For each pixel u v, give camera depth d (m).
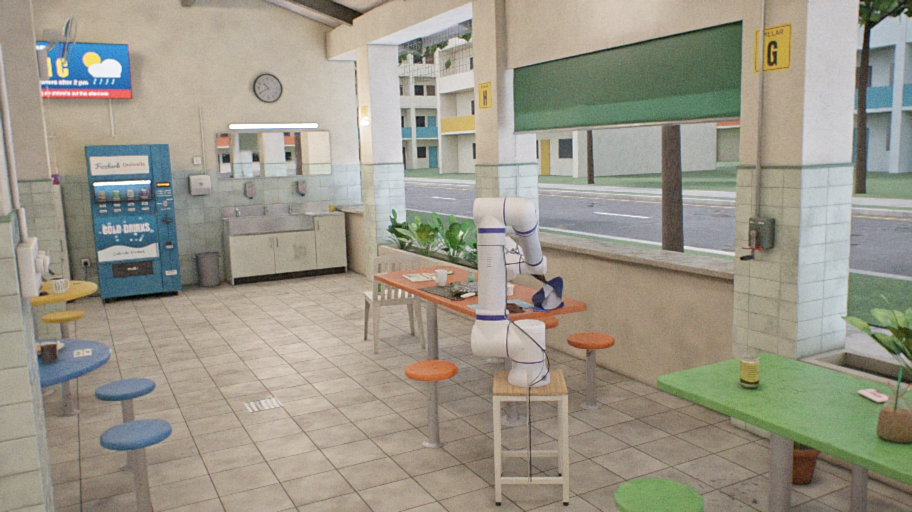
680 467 3.735
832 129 3.781
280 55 9.814
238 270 9.434
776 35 3.759
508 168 6.371
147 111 9.126
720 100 4.282
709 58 4.325
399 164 9.111
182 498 3.568
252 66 9.659
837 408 2.443
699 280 4.513
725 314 4.355
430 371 4.008
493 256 3.396
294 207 10.129
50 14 8.521
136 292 8.593
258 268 9.553
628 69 4.950
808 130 3.695
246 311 7.838
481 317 3.411
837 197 3.851
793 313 3.821
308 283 9.426
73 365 3.252
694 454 3.886
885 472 2.014
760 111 3.845
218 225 9.688
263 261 9.573
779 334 3.911
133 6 8.918
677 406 4.602
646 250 5.178
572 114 5.545
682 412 4.497
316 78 10.079
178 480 3.769
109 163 8.302
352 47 9.189
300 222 9.738
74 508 3.500
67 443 4.313
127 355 6.219
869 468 2.055
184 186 9.432
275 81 9.795
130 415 3.918
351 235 10.184
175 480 3.770
